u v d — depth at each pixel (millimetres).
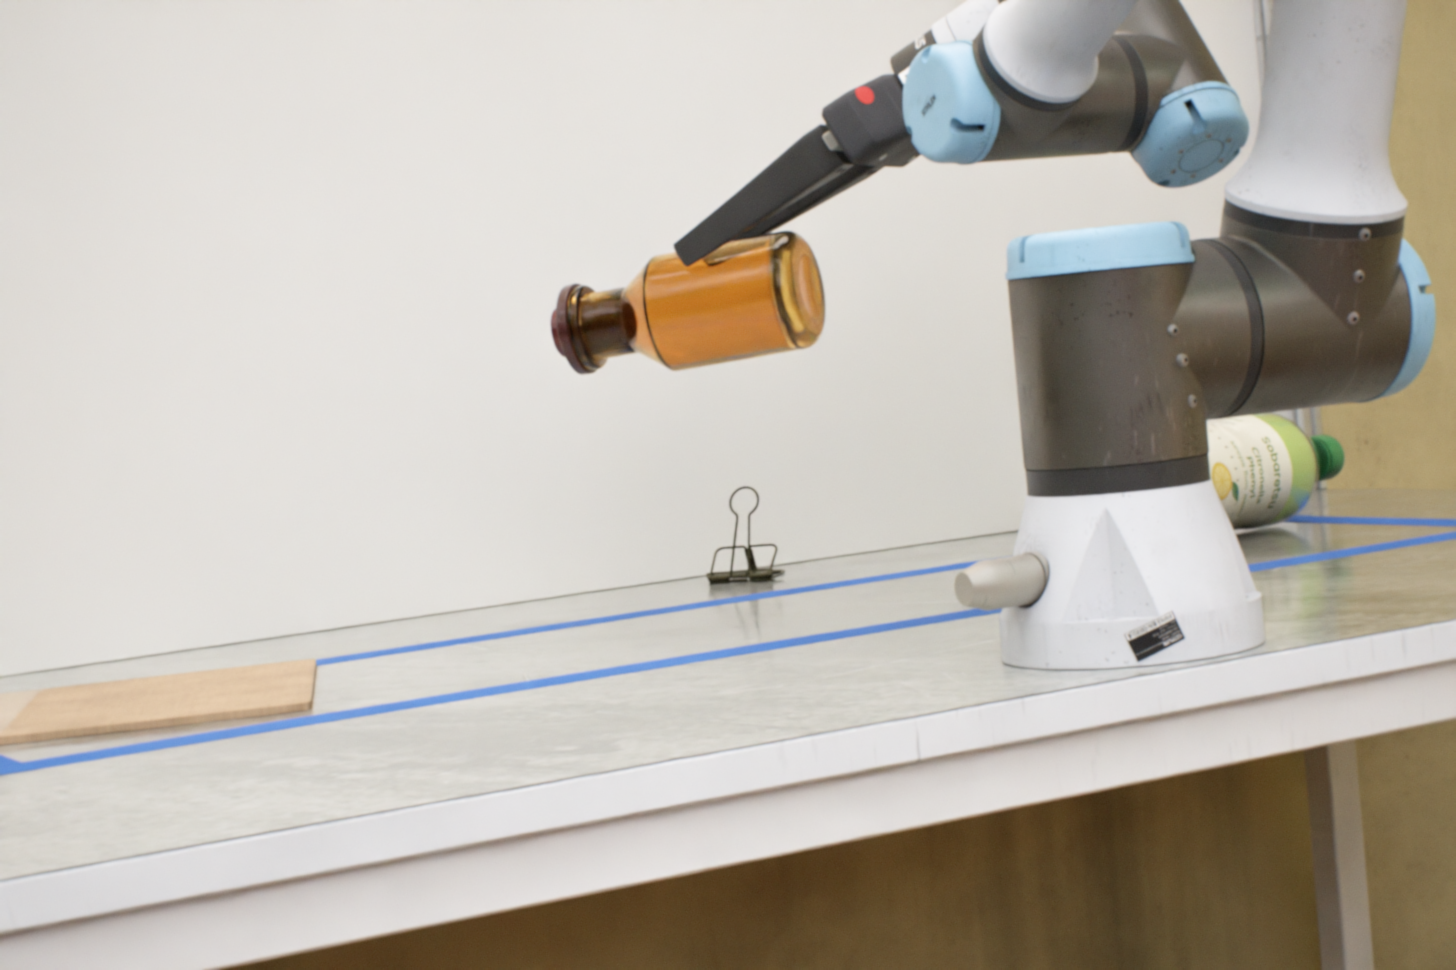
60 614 1757
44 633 1752
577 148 1929
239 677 1564
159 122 1785
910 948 2122
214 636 1806
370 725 1331
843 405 2035
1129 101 1431
